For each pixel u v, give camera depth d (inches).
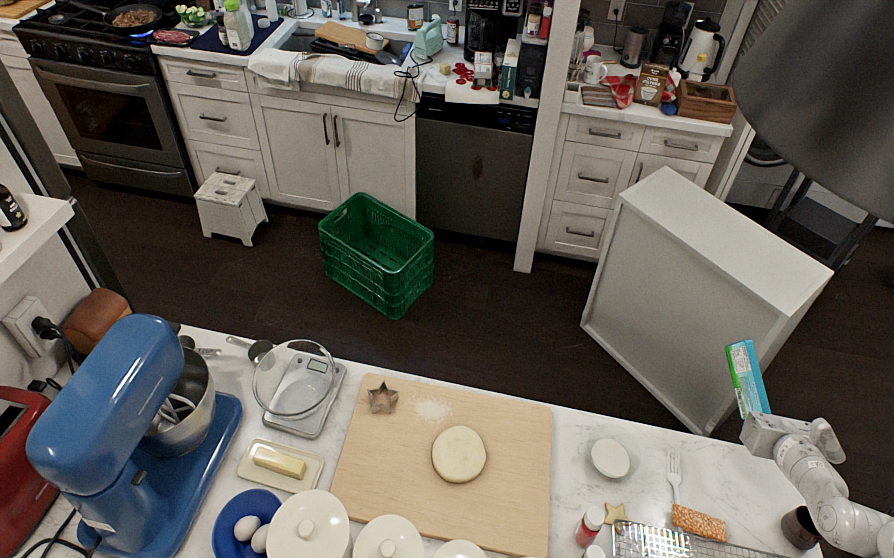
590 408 95.17
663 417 94.44
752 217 133.26
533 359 101.88
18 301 48.22
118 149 120.49
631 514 46.05
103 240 119.53
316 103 104.77
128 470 37.93
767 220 114.21
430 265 110.22
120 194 130.59
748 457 49.99
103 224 123.09
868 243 128.14
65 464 33.23
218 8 114.08
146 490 40.36
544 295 113.00
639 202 85.39
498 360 101.44
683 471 48.83
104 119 128.06
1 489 39.90
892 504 85.69
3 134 47.29
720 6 101.19
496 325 107.12
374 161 111.05
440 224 117.93
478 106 97.96
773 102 10.55
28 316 47.85
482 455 47.44
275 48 106.22
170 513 43.09
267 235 122.44
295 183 119.39
